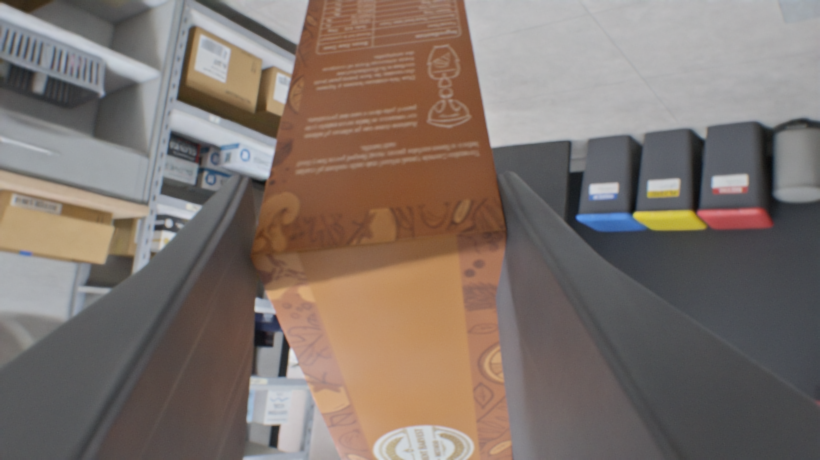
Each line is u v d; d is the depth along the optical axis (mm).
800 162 2884
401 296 97
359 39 132
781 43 2263
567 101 3007
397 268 93
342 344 106
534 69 2702
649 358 55
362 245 89
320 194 98
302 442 2644
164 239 2211
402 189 96
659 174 3193
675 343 57
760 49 2323
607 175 3358
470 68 118
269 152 2569
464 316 101
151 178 2080
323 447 4661
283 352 3102
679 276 3376
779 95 2689
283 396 2638
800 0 480
